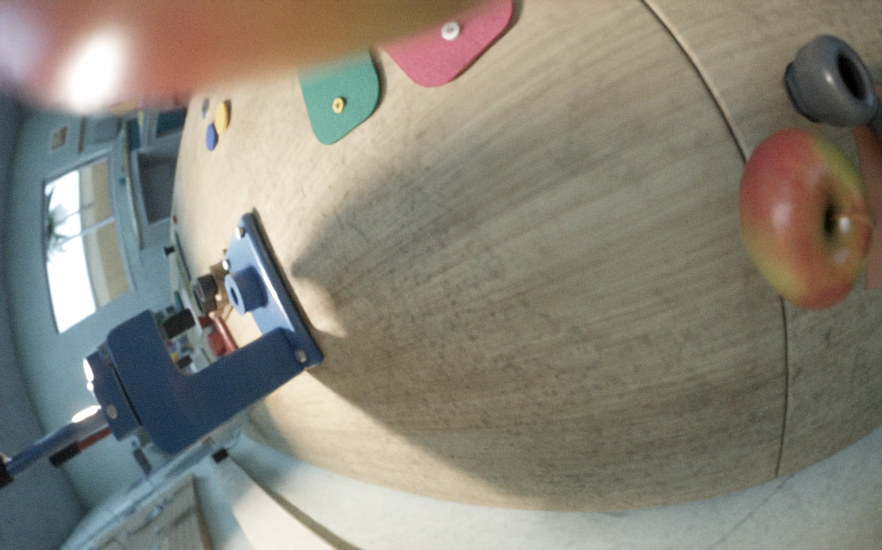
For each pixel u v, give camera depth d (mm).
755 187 64
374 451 335
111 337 156
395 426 283
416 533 273
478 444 231
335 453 416
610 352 151
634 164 114
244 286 283
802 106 52
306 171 216
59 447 71
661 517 161
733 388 119
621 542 161
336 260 233
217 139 287
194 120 321
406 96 154
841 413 73
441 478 283
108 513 564
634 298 135
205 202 364
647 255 125
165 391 187
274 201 254
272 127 222
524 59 118
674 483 154
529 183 141
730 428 124
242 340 457
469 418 224
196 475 792
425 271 192
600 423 169
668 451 150
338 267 235
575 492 201
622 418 160
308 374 343
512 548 208
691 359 128
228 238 345
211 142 285
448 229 173
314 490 447
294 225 248
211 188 336
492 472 238
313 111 187
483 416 216
